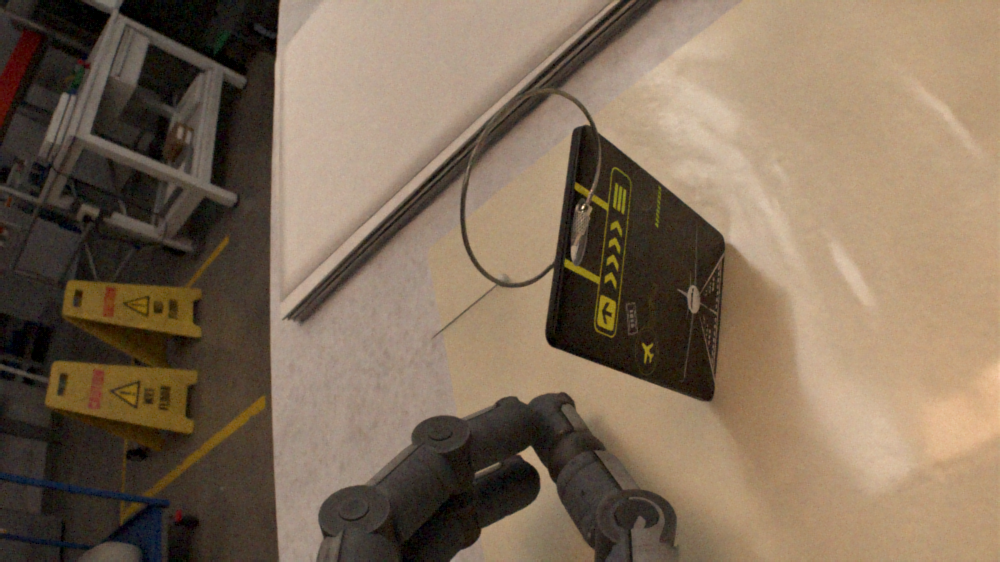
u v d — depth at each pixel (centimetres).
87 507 356.7
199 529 236.6
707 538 17.9
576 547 20.9
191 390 278.6
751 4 22.3
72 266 537.7
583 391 22.7
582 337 14.4
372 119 36.8
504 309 26.5
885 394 15.6
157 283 363.4
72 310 259.4
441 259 30.5
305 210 39.3
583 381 22.8
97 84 269.4
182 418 264.5
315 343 36.4
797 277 18.4
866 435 15.7
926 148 16.5
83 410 242.5
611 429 21.4
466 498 18.2
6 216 506.3
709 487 18.4
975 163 15.3
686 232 18.4
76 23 373.8
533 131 28.8
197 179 289.6
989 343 14.1
